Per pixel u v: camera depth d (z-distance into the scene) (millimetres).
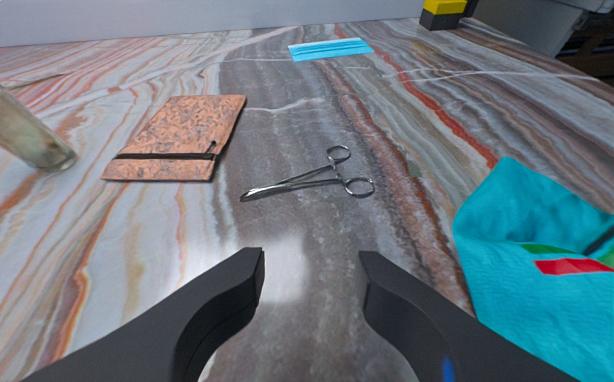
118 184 253
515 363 54
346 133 296
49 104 382
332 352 147
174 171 259
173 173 250
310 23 612
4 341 159
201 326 68
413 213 213
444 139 280
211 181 250
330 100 352
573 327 124
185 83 413
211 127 299
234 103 338
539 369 53
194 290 73
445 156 260
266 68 441
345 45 493
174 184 250
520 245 154
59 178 264
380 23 597
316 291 171
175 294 71
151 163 258
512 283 141
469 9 583
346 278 177
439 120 306
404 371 139
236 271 84
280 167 260
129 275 185
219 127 298
